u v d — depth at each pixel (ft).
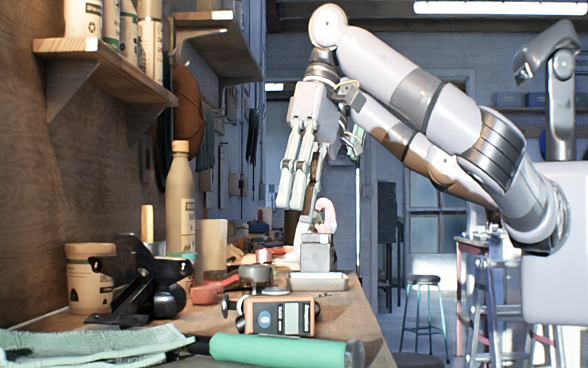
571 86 5.297
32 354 2.544
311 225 6.464
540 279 4.985
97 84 4.428
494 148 3.703
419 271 38.133
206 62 9.344
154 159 6.078
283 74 25.410
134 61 4.437
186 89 6.127
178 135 6.055
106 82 4.362
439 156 6.215
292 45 25.451
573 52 5.339
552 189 4.446
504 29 24.858
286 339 2.532
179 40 7.485
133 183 5.406
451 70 25.120
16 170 3.317
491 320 13.451
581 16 22.857
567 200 4.881
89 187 4.383
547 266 4.952
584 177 4.832
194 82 6.247
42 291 3.625
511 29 24.846
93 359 2.456
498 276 15.958
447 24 24.961
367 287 25.180
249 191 14.699
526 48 5.172
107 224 4.749
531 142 24.976
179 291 3.690
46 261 3.683
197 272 5.863
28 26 3.447
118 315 3.365
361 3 23.221
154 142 6.078
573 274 4.868
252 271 4.577
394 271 39.306
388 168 39.415
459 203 38.155
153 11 5.119
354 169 25.271
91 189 4.421
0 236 3.142
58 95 3.682
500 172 3.714
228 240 7.805
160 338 2.754
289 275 5.291
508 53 25.068
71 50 3.490
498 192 3.792
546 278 4.963
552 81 5.315
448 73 25.123
